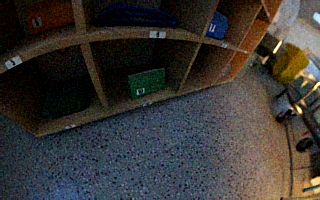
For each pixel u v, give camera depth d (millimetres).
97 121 407
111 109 366
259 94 953
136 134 412
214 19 272
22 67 169
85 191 223
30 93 215
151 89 437
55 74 357
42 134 228
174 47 396
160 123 469
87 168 277
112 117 438
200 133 471
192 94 650
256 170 362
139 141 395
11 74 119
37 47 93
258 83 1209
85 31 132
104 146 348
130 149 366
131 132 413
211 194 288
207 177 335
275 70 2065
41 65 280
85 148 321
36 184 155
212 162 381
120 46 456
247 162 393
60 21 171
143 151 371
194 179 327
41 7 106
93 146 336
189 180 322
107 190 249
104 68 505
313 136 299
